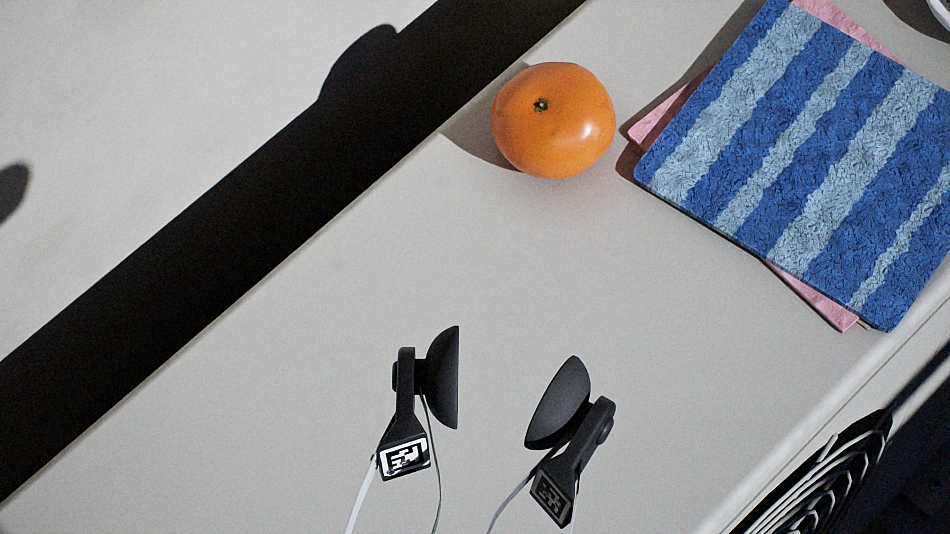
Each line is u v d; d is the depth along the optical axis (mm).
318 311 1099
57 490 1047
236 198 1236
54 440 1263
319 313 1099
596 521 1043
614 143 1154
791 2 1198
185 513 1042
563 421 747
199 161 1169
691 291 1108
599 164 1147
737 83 1165
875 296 1099
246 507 1044
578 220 1129
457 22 1313
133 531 1037
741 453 1062
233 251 1281
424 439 745
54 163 1051
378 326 1095
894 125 1152
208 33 1083
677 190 1130
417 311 1100
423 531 1039
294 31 1154
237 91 1149
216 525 1039
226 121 1162
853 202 1127
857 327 1099
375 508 1045
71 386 1232
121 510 1042
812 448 1118
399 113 1336
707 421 1071
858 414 1166
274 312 1099
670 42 1188
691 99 1159
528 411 1072
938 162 1141
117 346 1244
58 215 1088
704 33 1191
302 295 1104
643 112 1164
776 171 1137
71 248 1122
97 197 1107
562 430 750
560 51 1184
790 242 1115
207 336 1091
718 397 1077
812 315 1102
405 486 1051
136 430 1064
